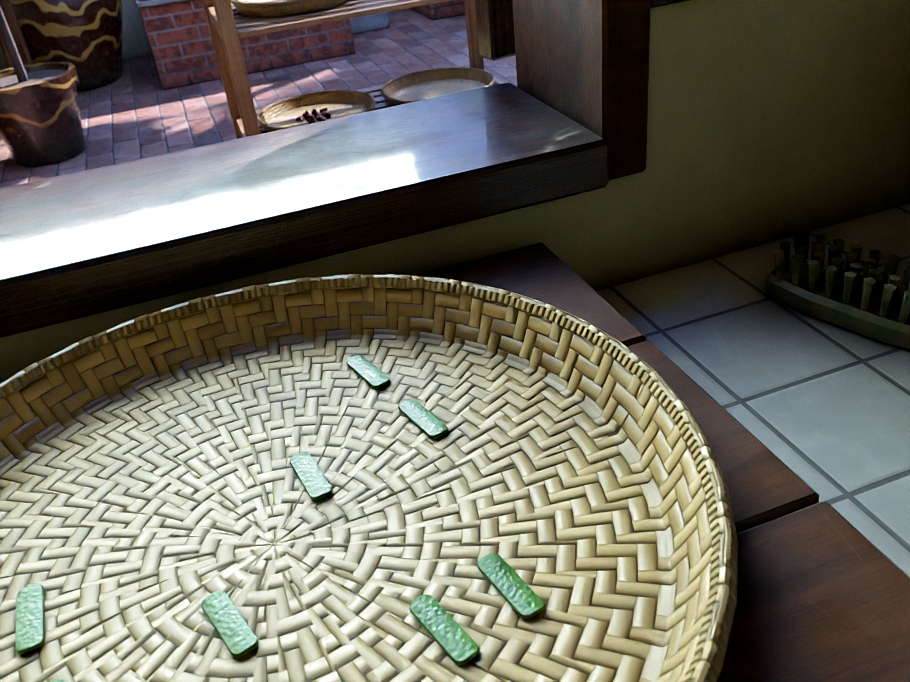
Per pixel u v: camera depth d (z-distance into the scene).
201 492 0.440
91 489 0.451
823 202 0.772
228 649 0.353
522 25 0.733
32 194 0.660
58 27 4.446
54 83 3.532
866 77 0.718
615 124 0.644
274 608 0.370
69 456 0.477
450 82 2.728
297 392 0.507
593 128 0.658
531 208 0.666
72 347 0.512
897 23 0.701
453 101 0.754
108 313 0.588
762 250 0.733
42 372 0.500
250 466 0.453
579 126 0.666
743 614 0.350
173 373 0.539
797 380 0.575
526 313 0.506
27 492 0.454
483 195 0.620
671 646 0.327
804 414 0.544
